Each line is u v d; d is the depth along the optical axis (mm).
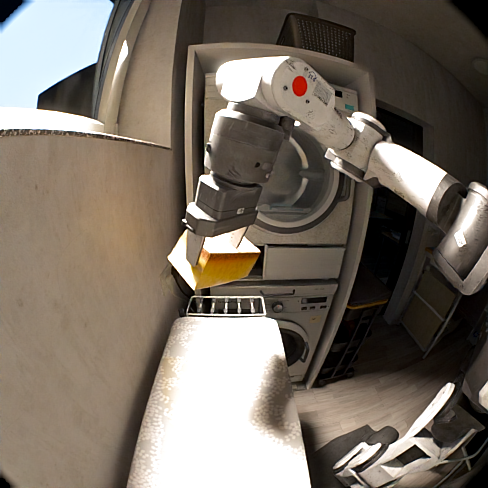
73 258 238
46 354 155
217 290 864
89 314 267
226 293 870
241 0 675
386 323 1701
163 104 599
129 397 339
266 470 229
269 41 910
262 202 1227
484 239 124
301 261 829
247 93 168
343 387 1144
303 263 833
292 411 359
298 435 299
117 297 365
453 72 530
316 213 704
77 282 245
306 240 791
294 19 405
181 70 637
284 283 885
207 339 584
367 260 3133
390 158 261
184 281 944
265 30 863
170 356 511
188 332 608
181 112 746
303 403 1078
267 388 426
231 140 195
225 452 270
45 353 153
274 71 136
